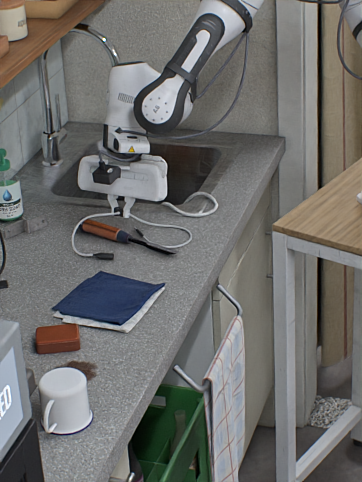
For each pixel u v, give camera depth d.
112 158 2.354
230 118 2.947
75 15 2.565
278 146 2.859
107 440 1.858
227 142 2.888
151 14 2.880
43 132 2.811
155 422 2.662
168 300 2.235
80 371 1.899
